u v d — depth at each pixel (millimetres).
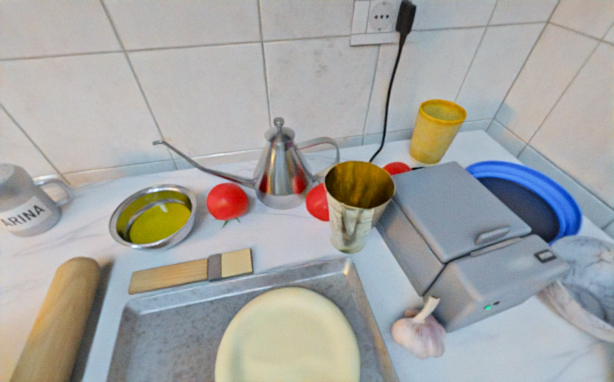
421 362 315
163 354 319
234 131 534
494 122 659
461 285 282
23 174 399
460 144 605
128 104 456
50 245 422
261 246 422
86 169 524
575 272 374
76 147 489
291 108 525
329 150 589
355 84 519
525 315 351
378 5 423
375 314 352
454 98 592
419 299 365
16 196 390
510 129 621
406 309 356
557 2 493
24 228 417
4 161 479
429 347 291
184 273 382
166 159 546
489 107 632
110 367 293
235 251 406
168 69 432
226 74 456
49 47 380
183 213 440
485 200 353
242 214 434
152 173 562
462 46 511
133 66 418
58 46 382
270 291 352
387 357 302
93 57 399
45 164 499
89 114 454
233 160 582
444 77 550
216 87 467
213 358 316
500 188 496
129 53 405
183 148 536
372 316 331
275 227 447
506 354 321
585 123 480
